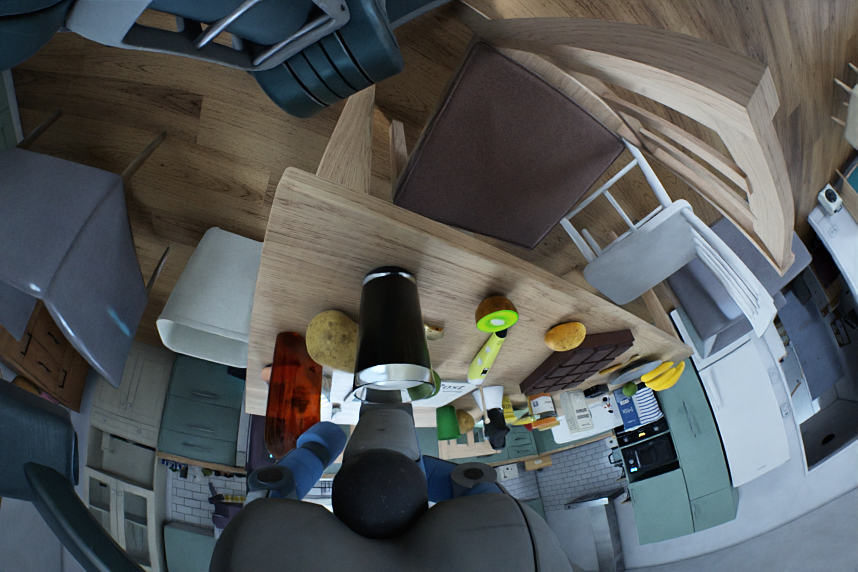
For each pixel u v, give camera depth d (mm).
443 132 483
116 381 662
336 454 149
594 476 2999
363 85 214
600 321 499
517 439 3132
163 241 1048
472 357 544
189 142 744
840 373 1589
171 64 508
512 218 666
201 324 816
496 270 339
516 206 636
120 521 840
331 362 326
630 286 993
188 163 805
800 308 2736
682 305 1037
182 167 808
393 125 817
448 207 624
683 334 2170
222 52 109
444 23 621
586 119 473
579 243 973
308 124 816
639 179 1122
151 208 895
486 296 380
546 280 384
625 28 133
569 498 3152
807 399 2951
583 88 440
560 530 3049
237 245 1078
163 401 1621
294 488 104
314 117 801
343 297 345
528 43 255
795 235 630
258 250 1135
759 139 83
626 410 1057
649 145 420
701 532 1596
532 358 597
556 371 584
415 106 826
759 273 768
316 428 152
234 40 126
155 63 476
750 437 1338
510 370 640
